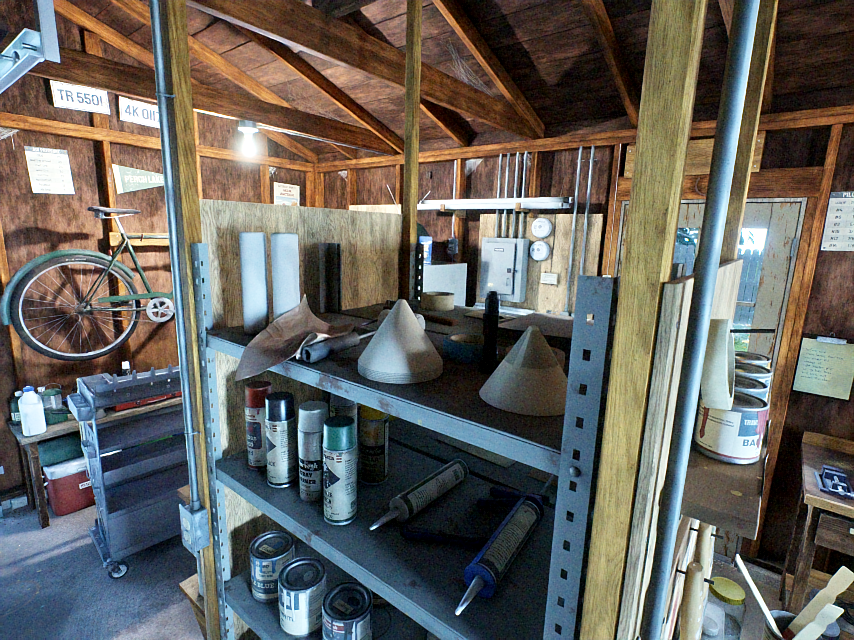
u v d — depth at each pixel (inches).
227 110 101.16
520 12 82.02
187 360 40.80
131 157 127.06
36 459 104.02
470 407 24.62
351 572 31.06
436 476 38.24
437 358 29.94
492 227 126.43
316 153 173.06
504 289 121.91
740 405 22.68
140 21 112.12
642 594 19.94
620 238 106.44
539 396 23.96
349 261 55.71
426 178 143.52
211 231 41.82
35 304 115.16
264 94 130.75
